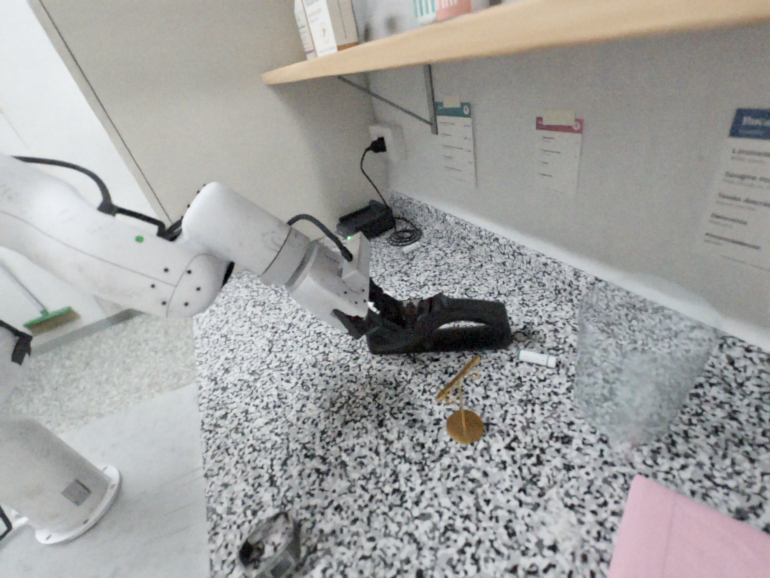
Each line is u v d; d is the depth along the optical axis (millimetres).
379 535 347
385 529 350
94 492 576
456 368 500
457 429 419
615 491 337
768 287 342
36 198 325
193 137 742
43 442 518
